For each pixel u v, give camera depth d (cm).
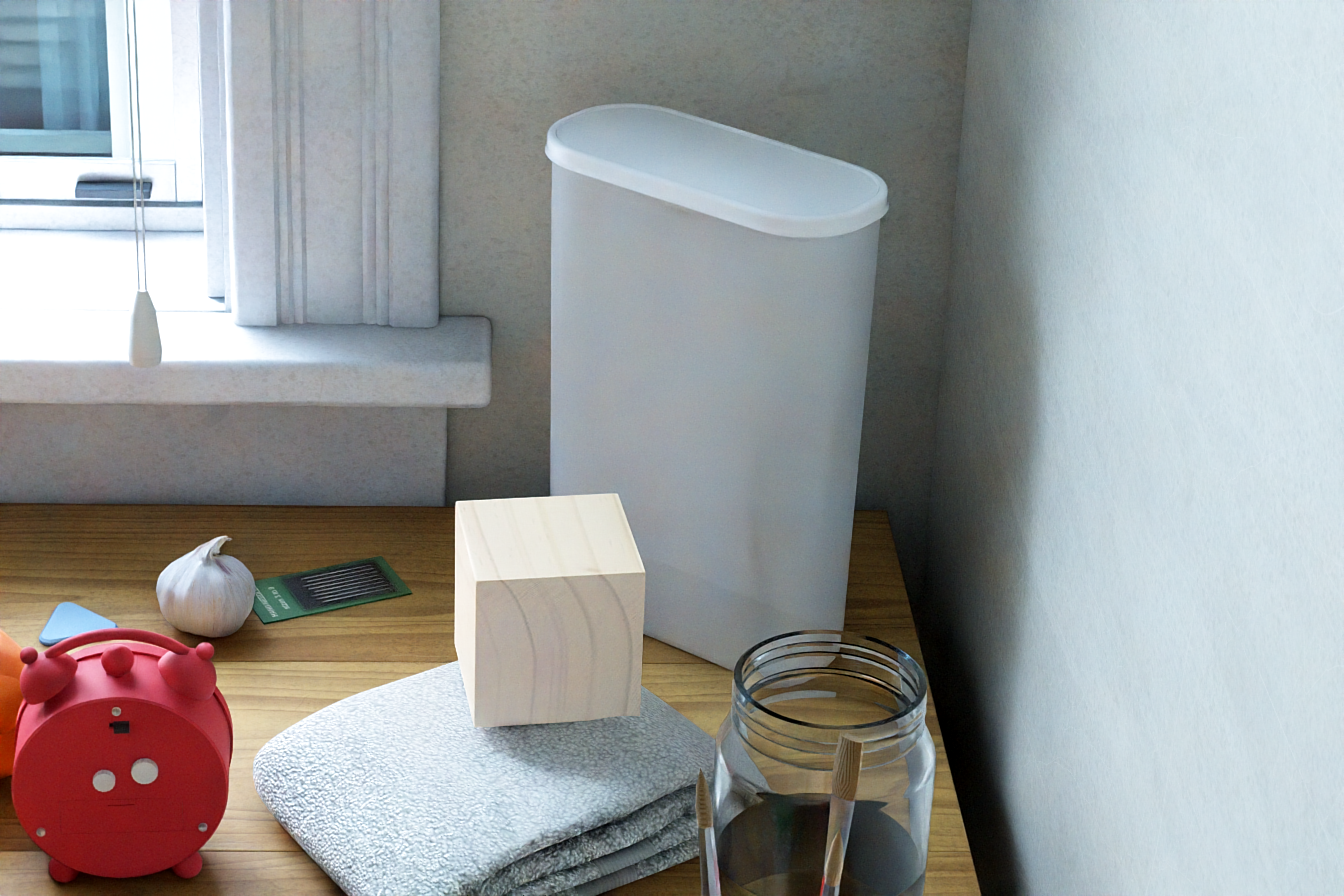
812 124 172.0
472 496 181.3
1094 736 134.4
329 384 169.9
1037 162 149.3
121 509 176.2
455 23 168.2
